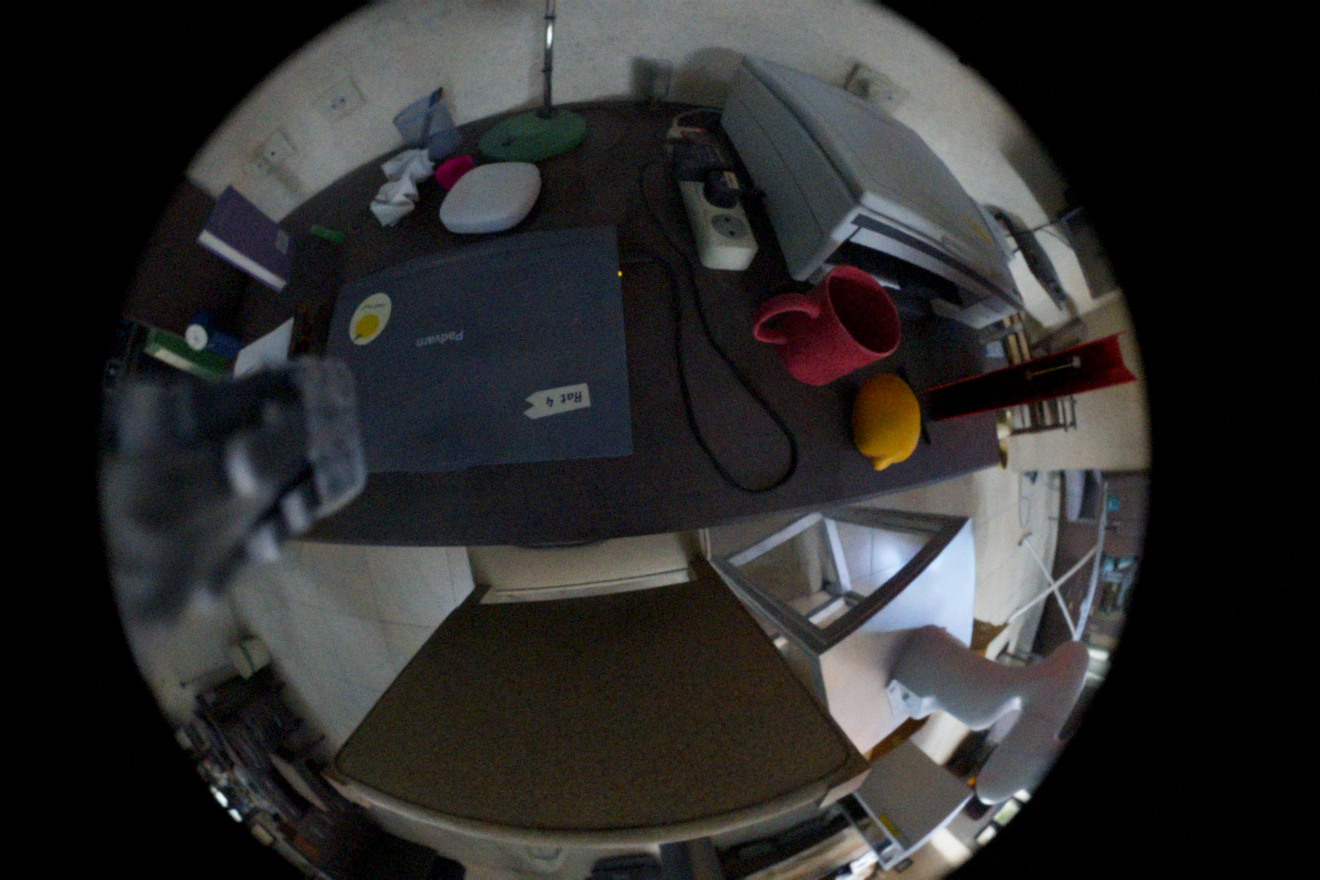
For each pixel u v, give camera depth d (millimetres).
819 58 135
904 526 551
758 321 232
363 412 243
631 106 298
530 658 291
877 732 347
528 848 547
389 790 101
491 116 300
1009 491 1102
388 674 953
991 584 1070
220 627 672
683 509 273
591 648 305
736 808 107
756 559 1025
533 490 270
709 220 248
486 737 176
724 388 279
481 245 253
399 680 234
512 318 251
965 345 299
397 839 783
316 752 862
